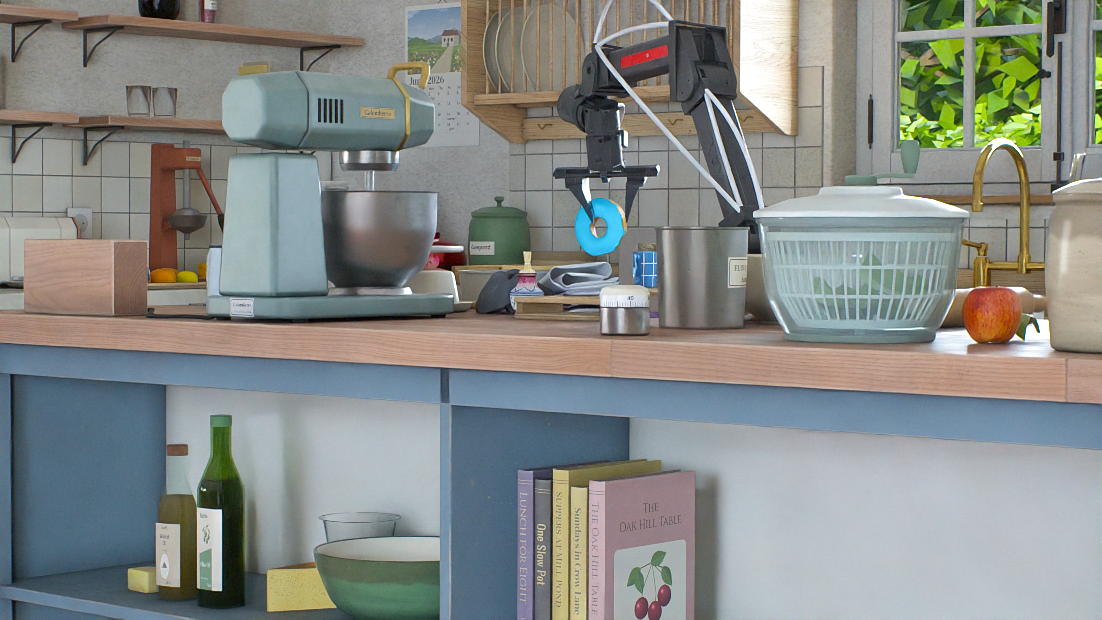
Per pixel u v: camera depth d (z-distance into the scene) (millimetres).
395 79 3392
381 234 3309
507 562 3038
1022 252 5386
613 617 2890
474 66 6333
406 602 3119
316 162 3250
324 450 3637
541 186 6480
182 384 3292
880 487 2959
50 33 6249
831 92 5847
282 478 3703
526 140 6506
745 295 3182
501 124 6424
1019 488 2827
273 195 3190
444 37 6719
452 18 6696
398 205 3314
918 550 2924
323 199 3321
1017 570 2831
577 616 2901
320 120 3241
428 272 3622
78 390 3750
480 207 6650
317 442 3647
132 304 3437
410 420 3511
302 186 3228
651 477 2941
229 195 3247
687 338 2758
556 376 2828
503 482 3028
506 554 3036
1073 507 2779
